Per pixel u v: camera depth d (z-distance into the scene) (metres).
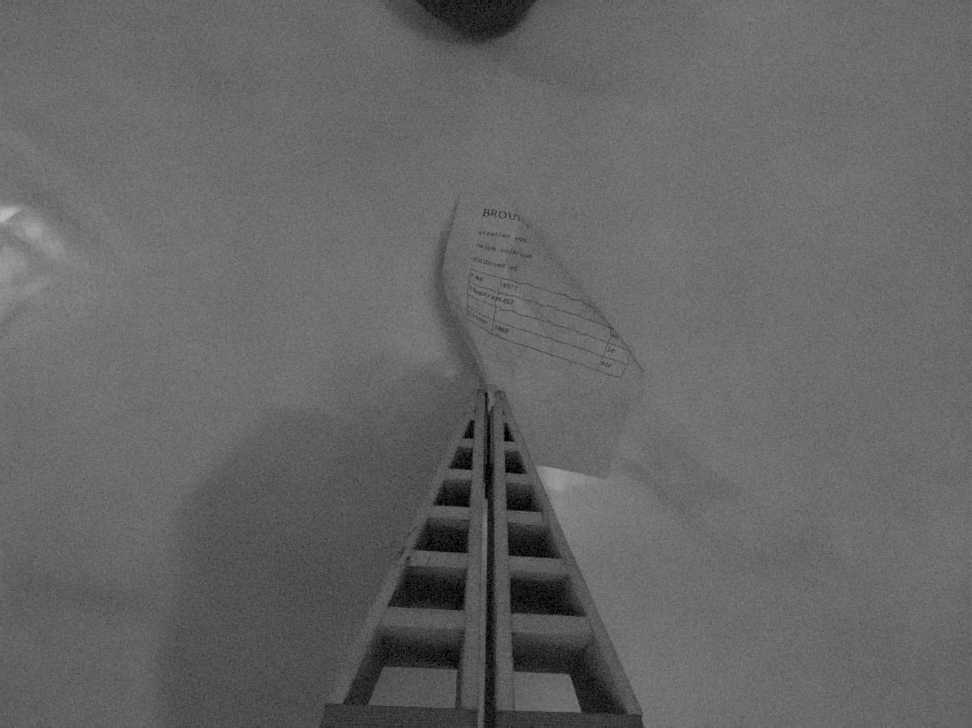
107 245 0.187
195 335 0.188
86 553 0.178
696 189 0.217
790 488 0.211
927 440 0.220
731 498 0.207
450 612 0.078
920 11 0.239
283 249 0.195
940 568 0.216
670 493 0.205
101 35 0.193
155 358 0.186
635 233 0.212
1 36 0.189
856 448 0.216
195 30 0.198
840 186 0.226
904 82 0.234
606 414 0.201
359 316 0.196
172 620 0.179
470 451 0.117
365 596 0.188
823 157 0.226
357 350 0.195
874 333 0.221
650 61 0.220
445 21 0.194
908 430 0.220
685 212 0.216
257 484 0.187
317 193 0.198
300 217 0.197
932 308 0.226
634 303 0.210
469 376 0.199
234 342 0.190
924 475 0.219
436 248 0.202
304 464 0.189
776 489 0.210
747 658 0.203
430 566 0.085
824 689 0.205
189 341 0.188
